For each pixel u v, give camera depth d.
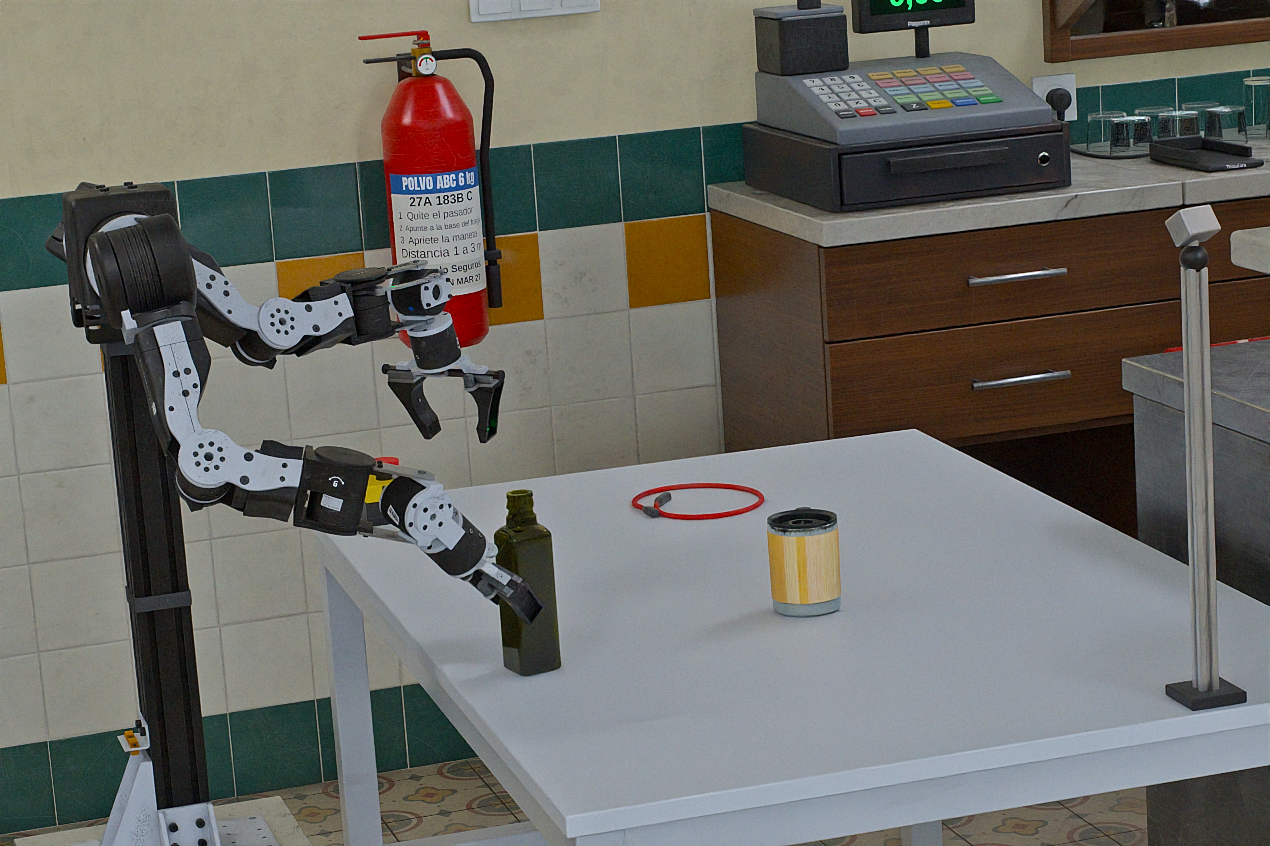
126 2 4.781
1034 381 4.737
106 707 4.975
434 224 4.820
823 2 5.140
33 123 4.770
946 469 4.006
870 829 2.862
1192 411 2.902
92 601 4.935
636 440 5.177
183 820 3.340
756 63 5.123
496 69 4.985
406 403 3.677
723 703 3.064
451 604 3.507
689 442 5.207
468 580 3.129
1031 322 4.764
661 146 5.094
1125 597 3.348
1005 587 3.420
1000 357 4.759
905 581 3.473
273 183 4.903
